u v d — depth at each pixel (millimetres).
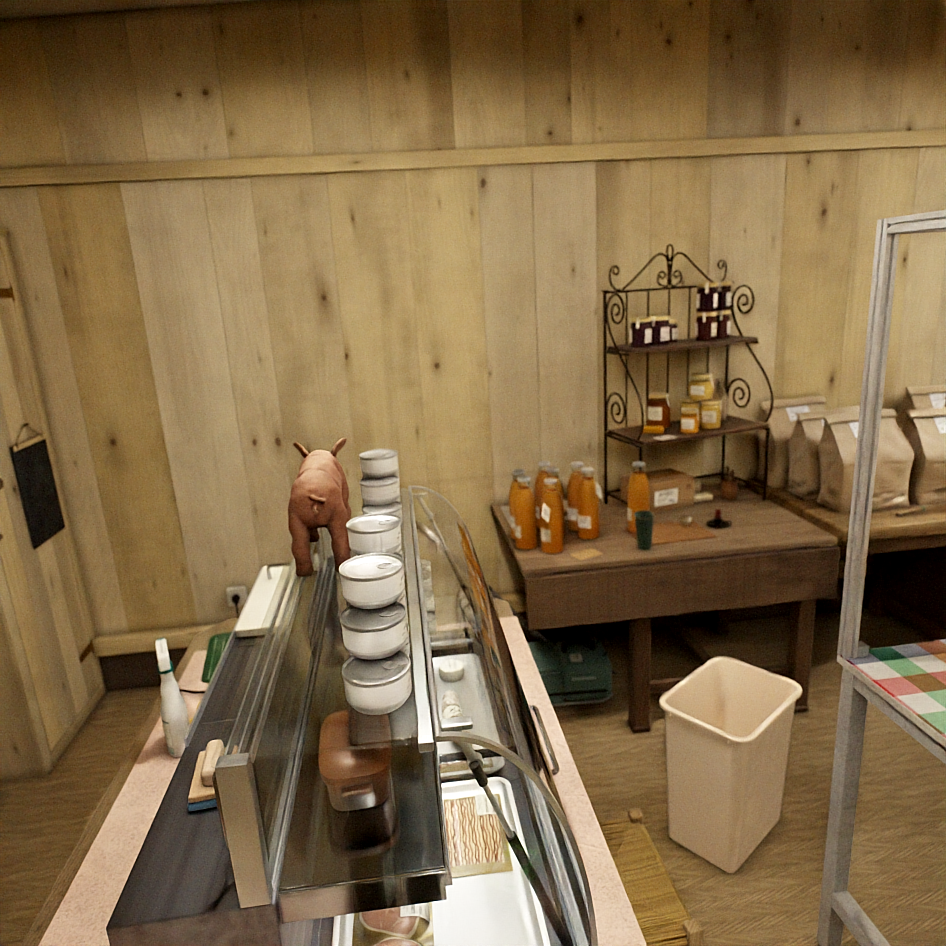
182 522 3161
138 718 3072
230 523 3187
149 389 2995
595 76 2877
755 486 3332
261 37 2705
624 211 3030
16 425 2727
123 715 3101
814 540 2626
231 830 811
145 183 2789
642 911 1484
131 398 2996
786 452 3208
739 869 2115
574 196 2990
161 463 3082
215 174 2793
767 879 2075
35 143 2710
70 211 2785
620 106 2918
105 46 2653
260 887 836
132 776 1600
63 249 2817
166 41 2672
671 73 2908
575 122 2913
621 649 3400
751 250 3137
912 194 3156
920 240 3215
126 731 2983
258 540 3224
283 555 3256
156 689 3294
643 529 2588
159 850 938
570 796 1456
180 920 835
